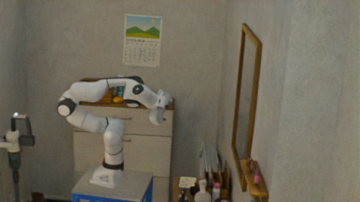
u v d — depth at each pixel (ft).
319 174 6.379
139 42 13.573
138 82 9.611
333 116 6.139
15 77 12.822
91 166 11.051
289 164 6.337
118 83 9.727
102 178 10.195
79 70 13.820
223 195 10.236
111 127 9.841
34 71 13.832
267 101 7.025
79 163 13.762
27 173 14.383
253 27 8.584
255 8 8.445
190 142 14.441
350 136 5.621
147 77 13.871
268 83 7.018
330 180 6.239
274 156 6.345
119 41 13.573
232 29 11.705
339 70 5.962
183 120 14.241
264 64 7.396
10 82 12.423
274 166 6.345
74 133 13.496
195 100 14.062
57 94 14.031
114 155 10.065
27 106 14.113
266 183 6.744
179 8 13.297
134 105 9.532
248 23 9.191
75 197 9.963
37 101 14.096
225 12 13.320
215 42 13.568
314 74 5.979
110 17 13.376
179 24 13.426
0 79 11.635
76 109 9.900
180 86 13.944
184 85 13.934
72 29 13.475
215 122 14.254
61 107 9.578
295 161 6.324
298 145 6.258
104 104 13.222
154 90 13.982
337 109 6.112
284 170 6.362
